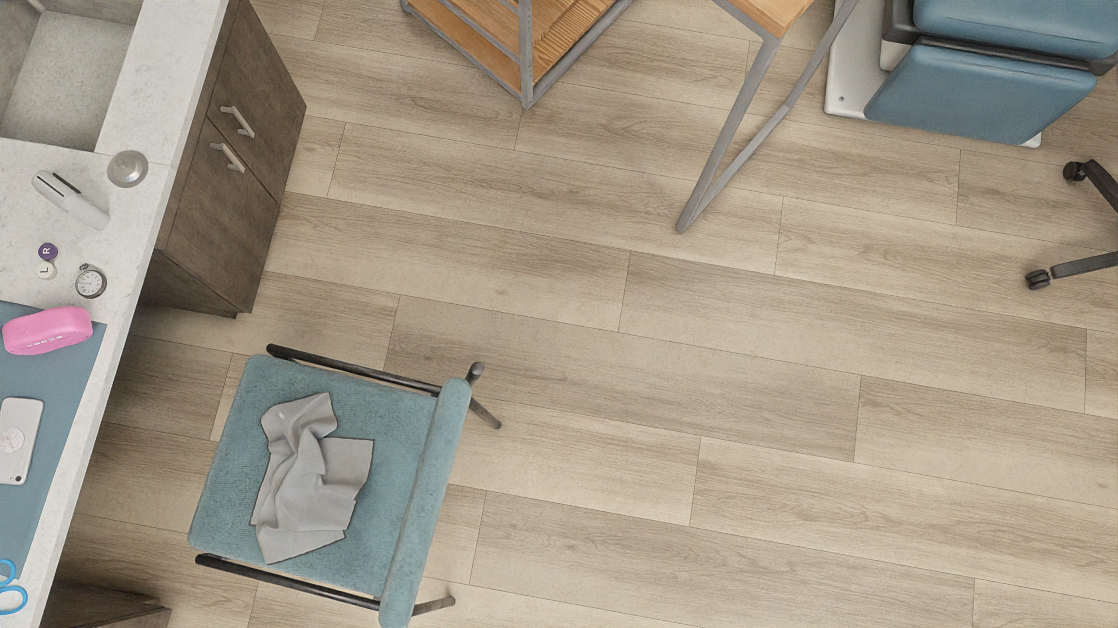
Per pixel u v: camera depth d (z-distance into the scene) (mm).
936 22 1940
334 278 2251
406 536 1271
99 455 2130
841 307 2257
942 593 2087
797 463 2156
